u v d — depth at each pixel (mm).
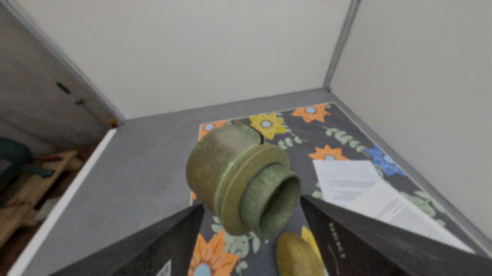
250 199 92
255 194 92
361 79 469
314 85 639
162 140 513
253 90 610
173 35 434
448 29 271
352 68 496
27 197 1194
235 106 613
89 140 1726
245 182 95
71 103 1375
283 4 420
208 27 432
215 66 517
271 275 258
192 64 500
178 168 428
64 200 394
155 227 76
